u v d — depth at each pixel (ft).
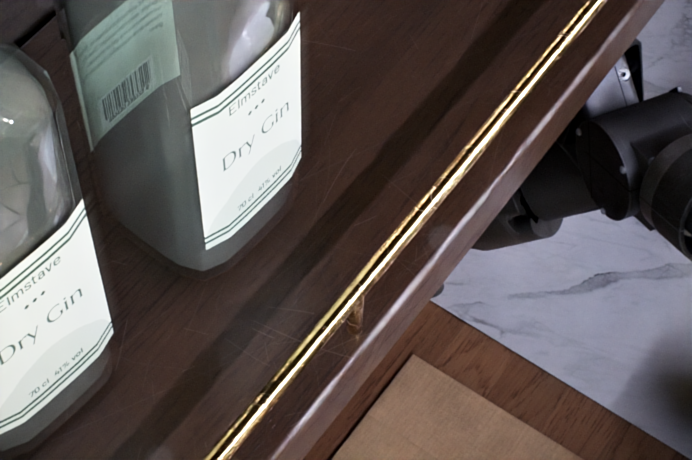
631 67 2.586
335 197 2.057
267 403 1.745
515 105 2.016
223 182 1.782
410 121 2.137
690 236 2.302
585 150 2.435
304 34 2.242
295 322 1.936
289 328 1.930
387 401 3.301
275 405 1.862
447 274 2.088
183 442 1.832
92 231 2.027
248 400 1.867
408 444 3.236
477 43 2.227
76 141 2.123
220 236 1.871
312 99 2.164
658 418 3.272
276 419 1.850
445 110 2.149
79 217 1.571
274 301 1.956
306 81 2.185
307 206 2.048
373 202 2.051
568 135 2.586
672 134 2.323
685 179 2.209
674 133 2.325
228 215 1.846
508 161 2.092
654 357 3.367
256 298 1.959
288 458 1.868
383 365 3.369
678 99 2.378
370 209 2.044
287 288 1.968
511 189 2.159
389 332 1.976
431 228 2.023
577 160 2.529
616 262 3.526
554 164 2.610
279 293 1.963
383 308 1.947
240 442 1.721
